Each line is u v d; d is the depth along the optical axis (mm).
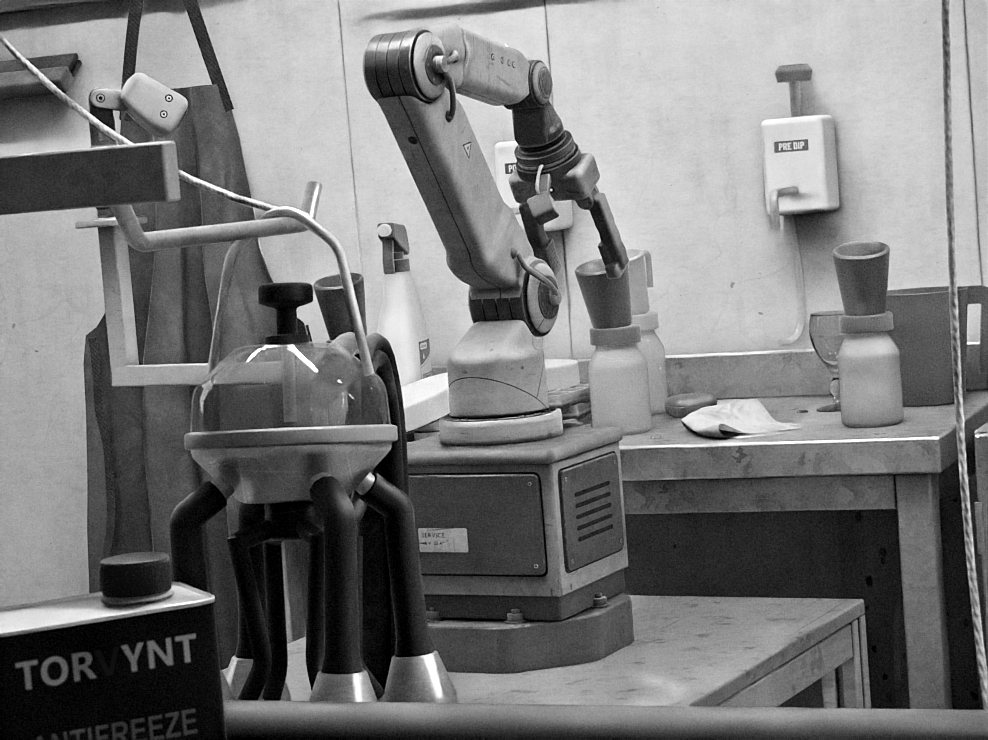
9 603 3527
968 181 2925
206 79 3306
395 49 2191
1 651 1016
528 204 2417
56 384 3454
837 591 3046
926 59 2928
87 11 3366
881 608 3027
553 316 2391
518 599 2288
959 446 1281
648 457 2641
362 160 3230
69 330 3435
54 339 3447
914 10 2927
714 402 2880
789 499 2601
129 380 2562
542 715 1165
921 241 2955
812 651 2367
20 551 3510
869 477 2565
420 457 2313
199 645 1055
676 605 2549
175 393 3287
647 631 2423
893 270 2973
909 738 1089
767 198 2947
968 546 1266
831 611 2450
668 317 3091
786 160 2932
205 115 3233
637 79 3071
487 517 2286
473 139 2289
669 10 3044
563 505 2265
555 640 2284
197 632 1054
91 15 3364
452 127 2253
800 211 2934
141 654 1043
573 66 3102
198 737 1056
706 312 3071
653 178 3077
